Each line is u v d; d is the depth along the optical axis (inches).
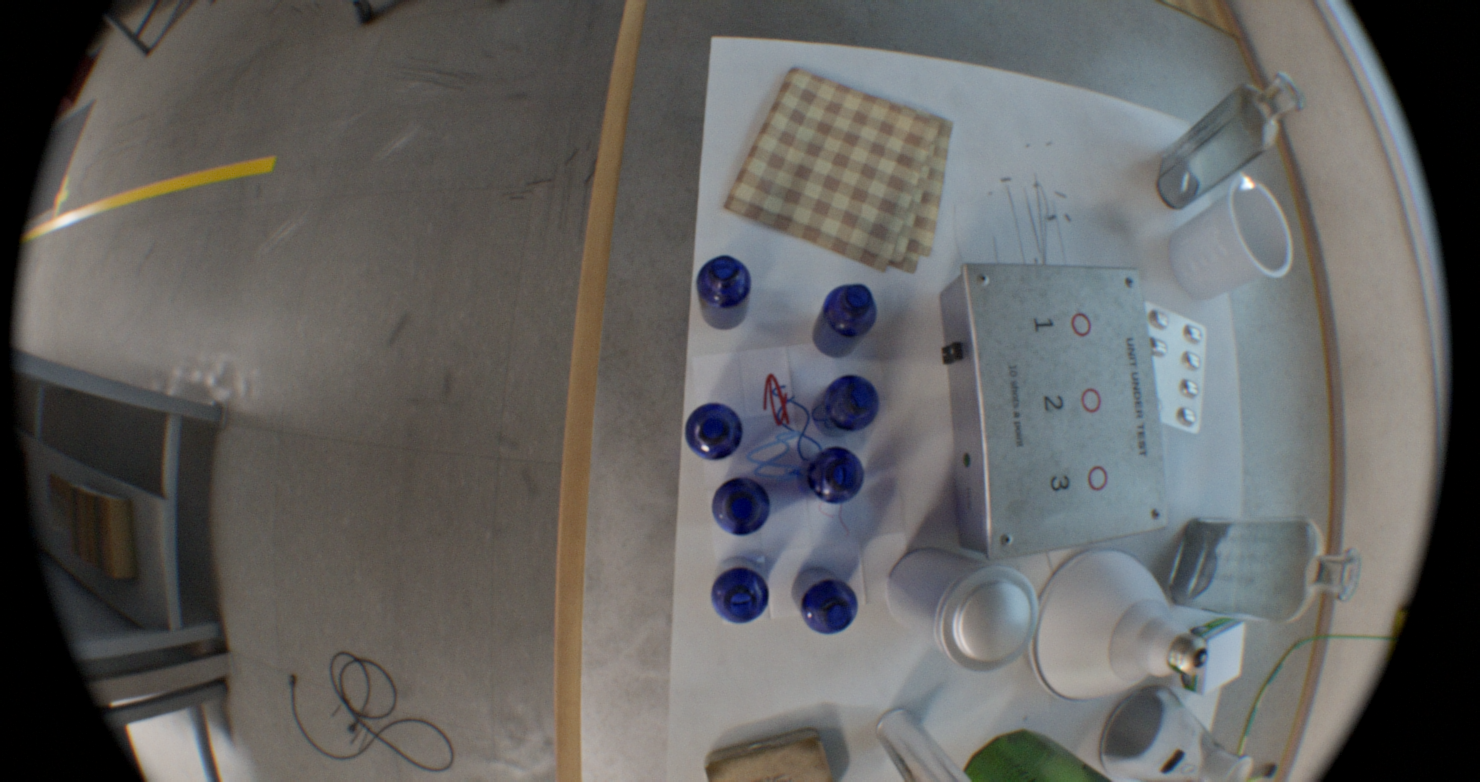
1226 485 15.22
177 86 55.13
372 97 52.98
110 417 45.87
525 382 47.47
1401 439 12.61
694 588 14.73
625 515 15.09
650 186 16.79
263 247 49.76
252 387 47.01
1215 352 16.07
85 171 53.30
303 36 55.35
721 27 17.95
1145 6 19.10
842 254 16.37
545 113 52.22
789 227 16.42
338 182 51.03
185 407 40.54
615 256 16.38
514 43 53.97
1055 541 12.77
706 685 14.24
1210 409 15.70
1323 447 15.47
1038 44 18.20
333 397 46.99
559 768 13.78
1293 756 13.96
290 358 47.60
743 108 17.29
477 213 50.25
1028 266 14.04
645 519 15.08
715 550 14.91
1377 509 13.67
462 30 54.50
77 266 49.84
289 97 53.42
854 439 15.47
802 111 17.05
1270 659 13.95
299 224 50.20
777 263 16.35
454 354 47.84
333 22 55.57
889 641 14.49
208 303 48.62
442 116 52.30
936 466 15.36
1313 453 15.43
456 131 51.93
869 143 16.93
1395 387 13.28
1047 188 16.98
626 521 15.06
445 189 50.73
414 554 44.64
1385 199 13.07
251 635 42.34
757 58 17.67
